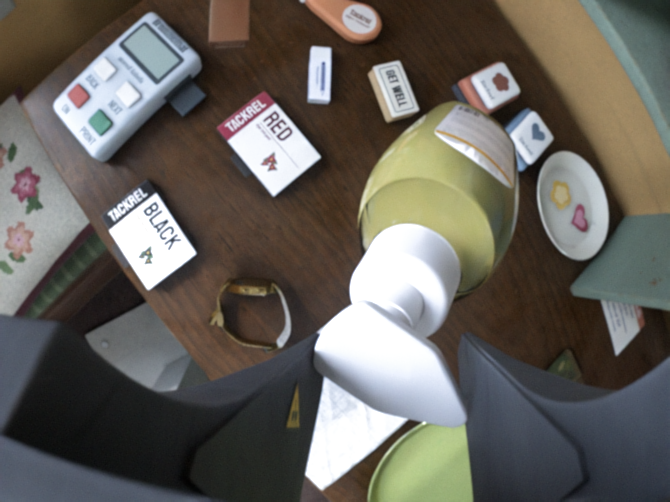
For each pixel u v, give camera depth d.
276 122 0.457
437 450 0.507
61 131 0.431
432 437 0.505
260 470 0.077
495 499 0.080
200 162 0.461
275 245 0.476
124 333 1.151
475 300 0.517
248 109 0.452
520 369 0.084
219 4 0.439
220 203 0.466
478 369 0.105
